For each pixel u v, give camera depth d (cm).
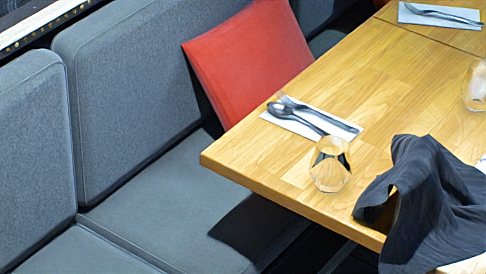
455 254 193.2
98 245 234.1
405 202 183.9
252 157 214.2
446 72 241.9
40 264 227.3
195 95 260.0
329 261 283.7
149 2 230.4
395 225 185.2
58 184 225.9
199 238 236.5
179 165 257.7
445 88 236.7
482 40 253.7
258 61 254.3
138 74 235.3
